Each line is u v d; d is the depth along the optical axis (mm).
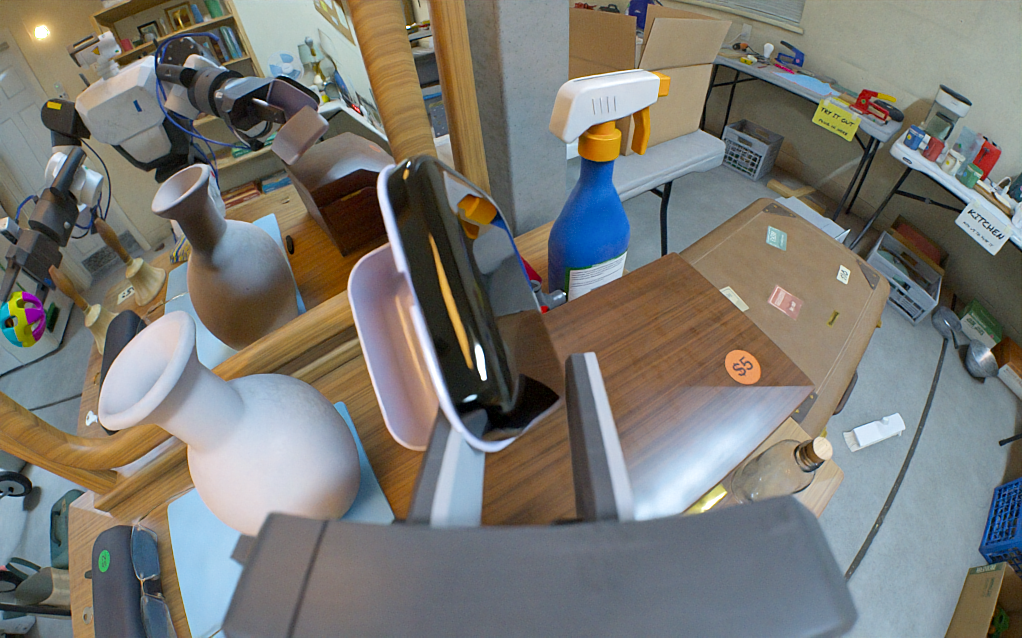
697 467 169
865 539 828
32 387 132
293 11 141
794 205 1266
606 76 216
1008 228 708
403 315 177
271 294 241
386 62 189
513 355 92
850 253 659
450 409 81
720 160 865
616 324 225
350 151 218
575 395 92
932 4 792
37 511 840
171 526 237
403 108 215
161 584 204
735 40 1921
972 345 1125
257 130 173
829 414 452
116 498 237
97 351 165
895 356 1226
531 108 350
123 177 132
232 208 190
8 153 73
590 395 90
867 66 1310
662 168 759
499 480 172
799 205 1267
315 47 163
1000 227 739
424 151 244
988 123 867
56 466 176
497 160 404
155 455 263
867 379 1177
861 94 1179
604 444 75
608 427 80
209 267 200
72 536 210
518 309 109
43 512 846
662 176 768
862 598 715
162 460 261
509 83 315
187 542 230
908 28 977
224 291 216
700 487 162
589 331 223
